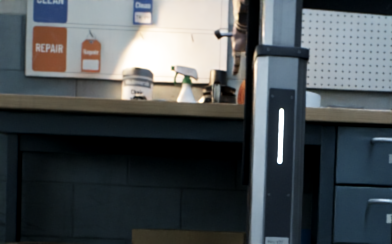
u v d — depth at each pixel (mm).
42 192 2380
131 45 2359
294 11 1006
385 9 1135
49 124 1786
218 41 2367
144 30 2359
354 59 2382
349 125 1825
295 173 1007
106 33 2355
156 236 1935
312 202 2326
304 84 1015
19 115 1783
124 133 1792
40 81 2368
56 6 2348
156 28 2360
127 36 2358
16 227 2303
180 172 2392
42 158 2377
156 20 2359
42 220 2383
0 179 2375
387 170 1797
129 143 2307
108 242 2392
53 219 2384
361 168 1795
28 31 2348
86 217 2387
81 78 2366
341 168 1793
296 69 1000
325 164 1804
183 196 2394
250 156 1062
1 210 2378
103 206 2388
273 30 1003
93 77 2359
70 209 2385
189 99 2273
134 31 2358
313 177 2323
